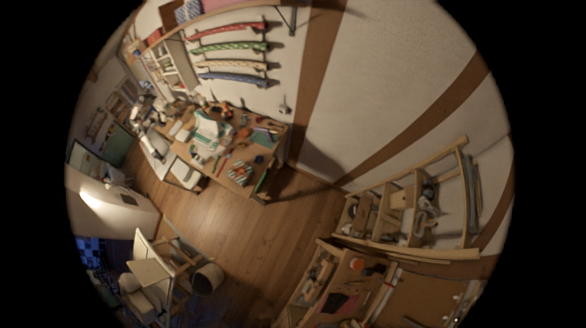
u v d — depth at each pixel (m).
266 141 0.965
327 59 0.442
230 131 0.937
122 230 0.557
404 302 0.327
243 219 1.564
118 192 0.661
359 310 0.550
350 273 0.680
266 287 1.283
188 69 0.660
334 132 0.893
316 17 0.256
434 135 0.414
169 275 0.581
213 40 0.437
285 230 1.566
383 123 0.606
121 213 0.578
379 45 0.260
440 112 0.292
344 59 0.406
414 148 0.591
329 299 0.604
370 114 0.608
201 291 0.849
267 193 1.699
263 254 1.441
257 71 0.578
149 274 0.390
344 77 0.494
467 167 0.198
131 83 0.963
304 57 0.476
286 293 1.271
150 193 1.469
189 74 0.706
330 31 0.302
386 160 0.846
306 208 1.677
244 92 0.866
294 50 0.455
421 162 0.570
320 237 1.565
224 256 1.372
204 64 0.572
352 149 0.958
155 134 1.025
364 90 0.502
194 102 1.135
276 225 1.578
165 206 1.457
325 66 0.482
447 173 0.483
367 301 0.584
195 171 1.482
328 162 1.304
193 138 0.932
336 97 0.628
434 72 0.179
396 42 0.200
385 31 0.186
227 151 0.917
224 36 0.413
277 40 0.419
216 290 1.164
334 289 0.637
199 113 0.859
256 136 0.973
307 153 1.333
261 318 1.071
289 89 0.712
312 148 1.211
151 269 0.455
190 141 0.923
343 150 1.025
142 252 0.573
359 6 0.137
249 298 1.192
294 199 1.703
